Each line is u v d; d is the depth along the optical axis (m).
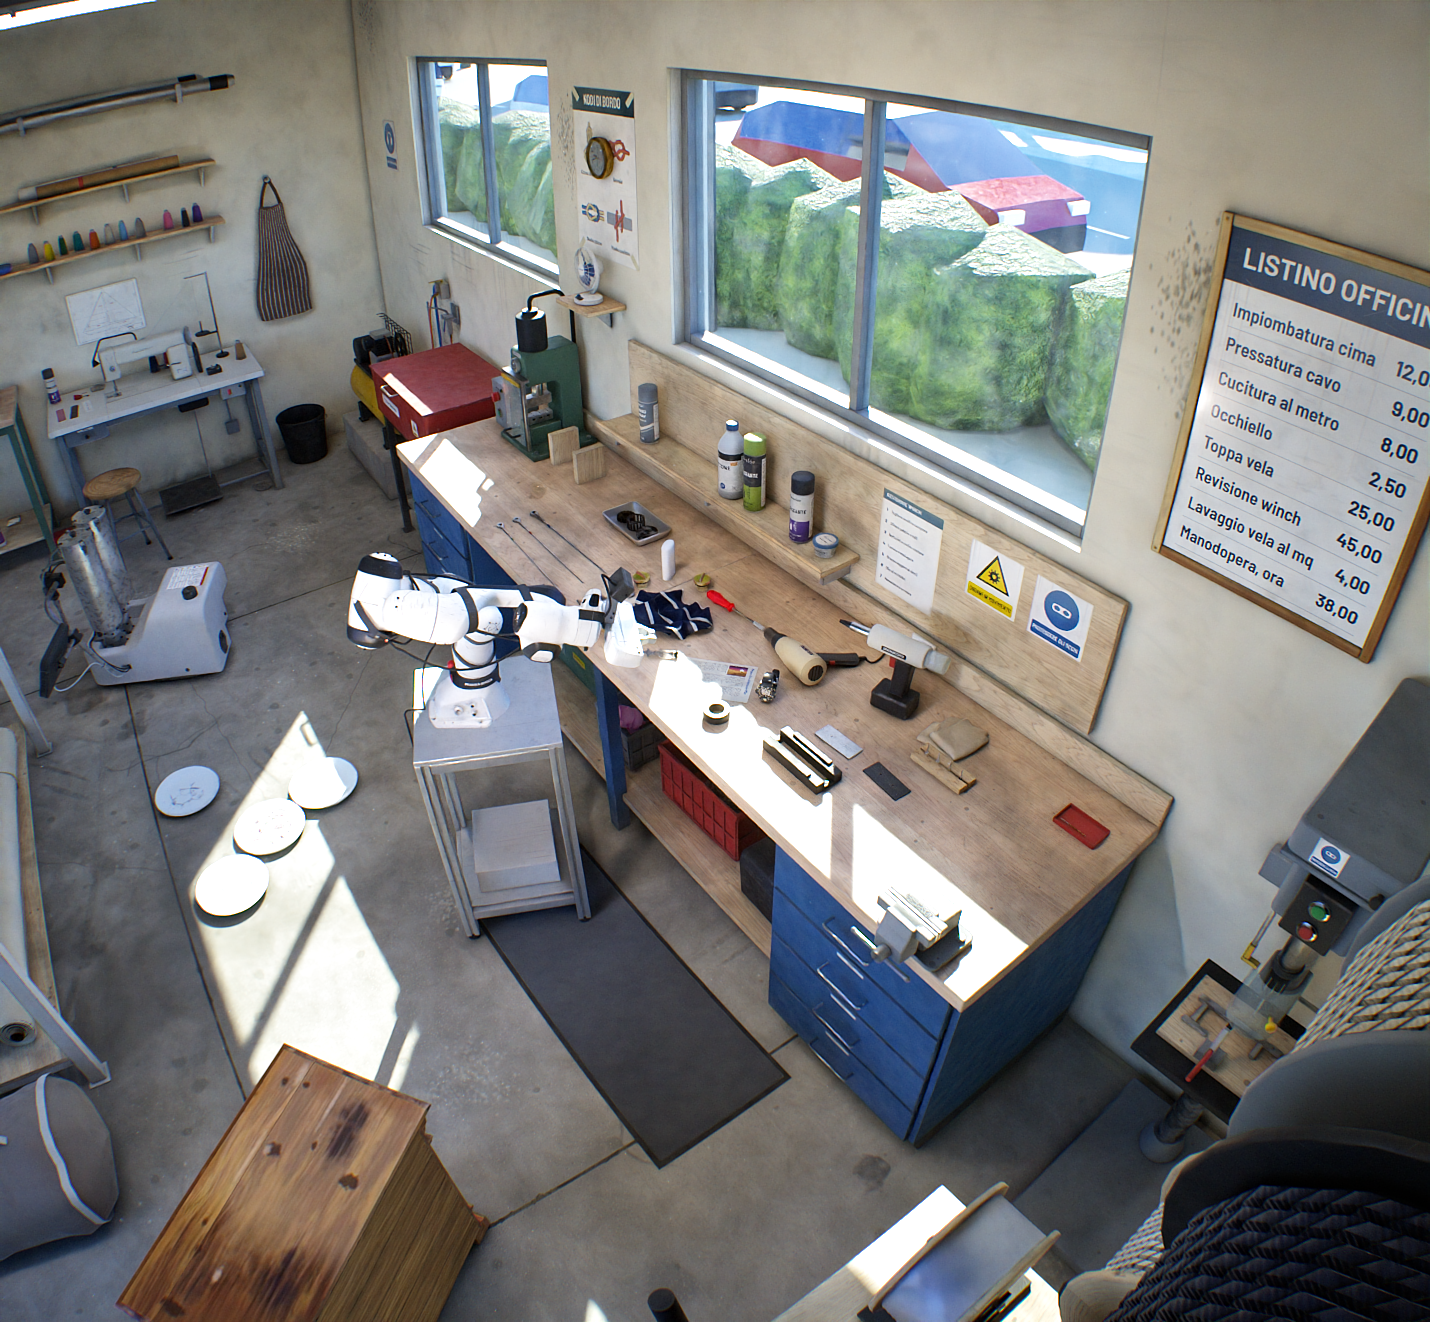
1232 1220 0.340
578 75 3.054
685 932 2.790
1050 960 2.007
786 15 2.191
